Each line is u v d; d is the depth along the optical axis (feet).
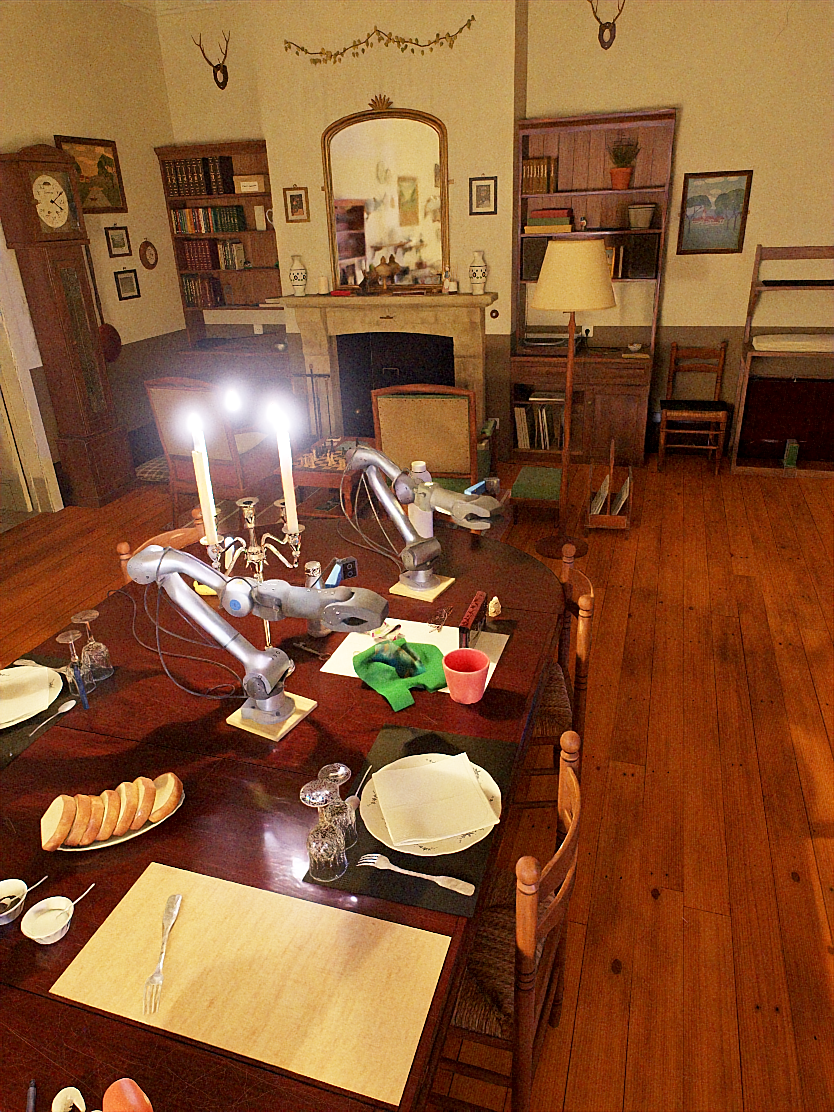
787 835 7.648
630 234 17.464
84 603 12.930
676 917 6.826
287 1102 3.200
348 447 15.920
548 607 7.037
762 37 15.296
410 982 3.669
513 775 5.011
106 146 17.492
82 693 5.781
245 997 3.632
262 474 15.429
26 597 13.226
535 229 17.306
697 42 15.651
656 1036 5.863
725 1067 5.634
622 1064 5.683
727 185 16.502
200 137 19.620
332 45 16.439
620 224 17.436
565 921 5.437
